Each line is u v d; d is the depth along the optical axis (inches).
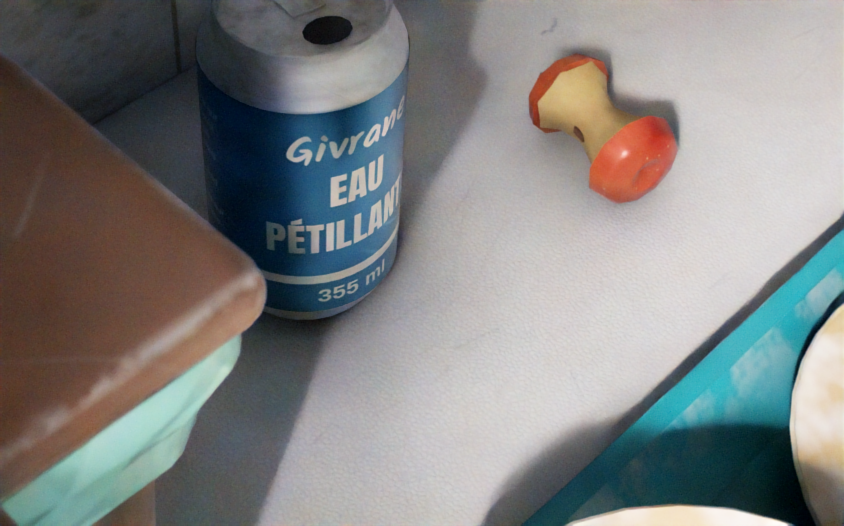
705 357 19.11
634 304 20.65
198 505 18.10
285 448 18.74
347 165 17.73
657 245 21.43
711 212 21.93
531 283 20.82
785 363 19.54
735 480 18.51
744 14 25.18
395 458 18.73
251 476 18.43
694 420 18.59
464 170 22.25
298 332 20.02
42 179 9.98
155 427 9.79
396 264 20.93
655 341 20.22
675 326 20.42
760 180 22.45
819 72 24.26
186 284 9.42
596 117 21.54
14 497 9.01
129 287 9.38
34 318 9.17
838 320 19.45
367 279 19.65
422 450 18.83
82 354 9.00
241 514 18.05
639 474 18.02
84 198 9.88
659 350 20.12
